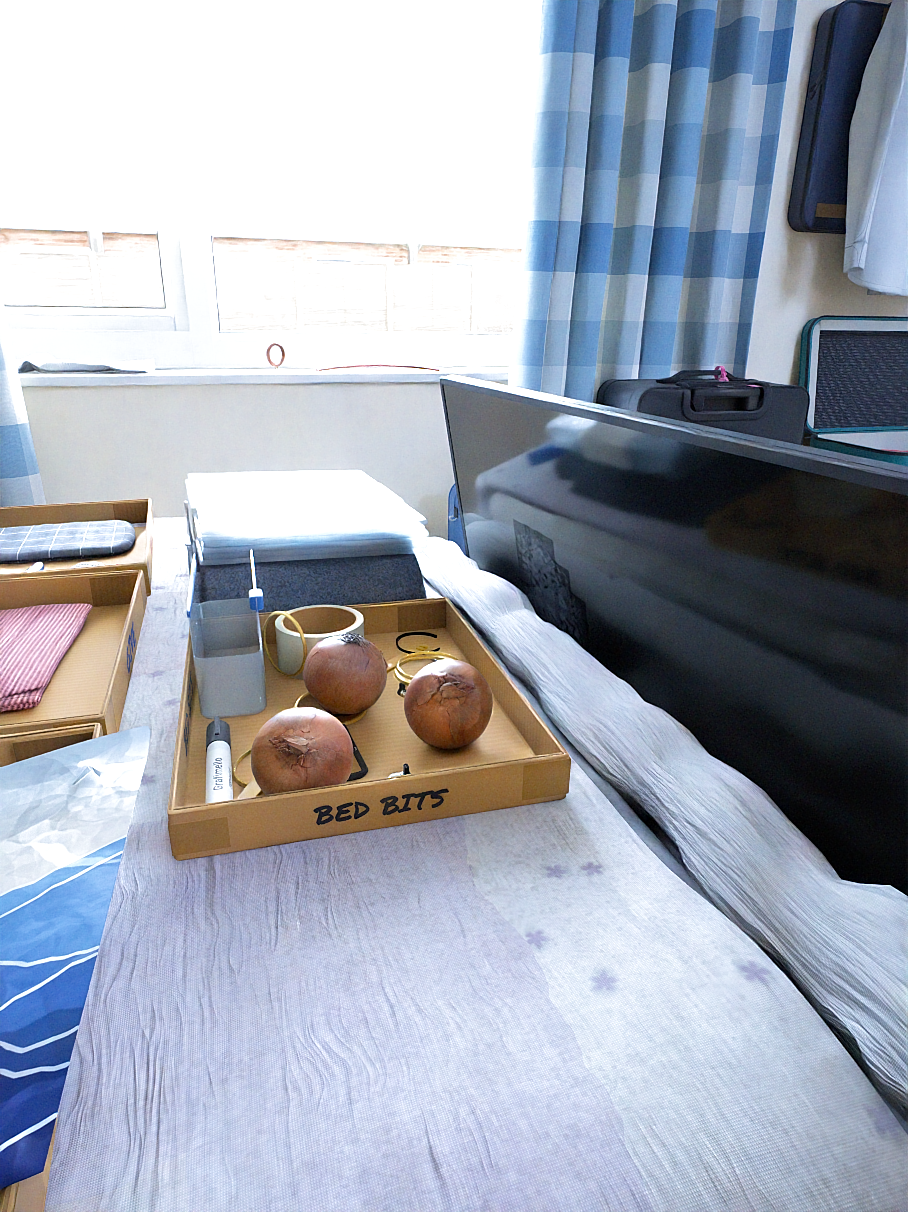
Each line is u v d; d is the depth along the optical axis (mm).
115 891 496
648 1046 372
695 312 2070
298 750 537
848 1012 489
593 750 770
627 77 1730
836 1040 378
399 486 2046
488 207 1903
